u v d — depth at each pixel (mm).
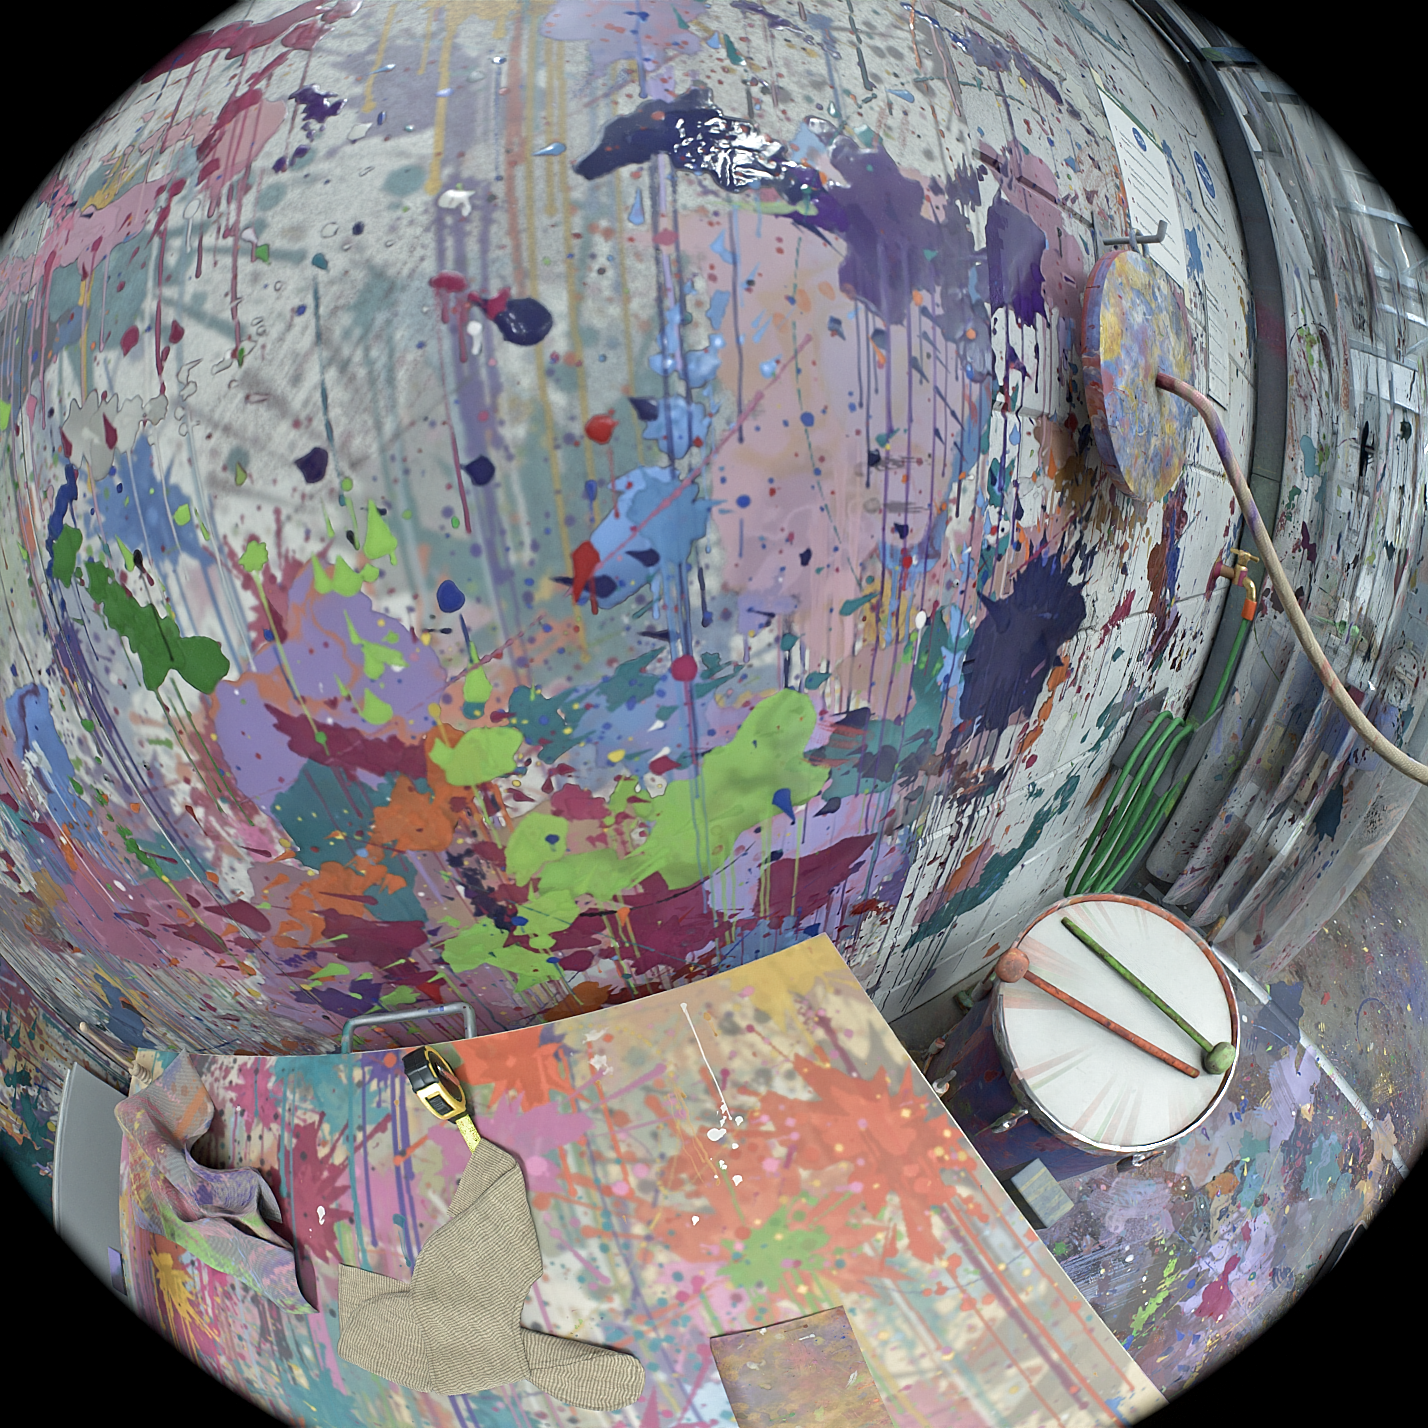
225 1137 179
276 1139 203
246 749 240
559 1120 283
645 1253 191
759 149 178
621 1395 80
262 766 249
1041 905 1028
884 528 339
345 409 187
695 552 300
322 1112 244
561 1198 225
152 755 206
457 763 306
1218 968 405
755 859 460
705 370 247
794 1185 235
